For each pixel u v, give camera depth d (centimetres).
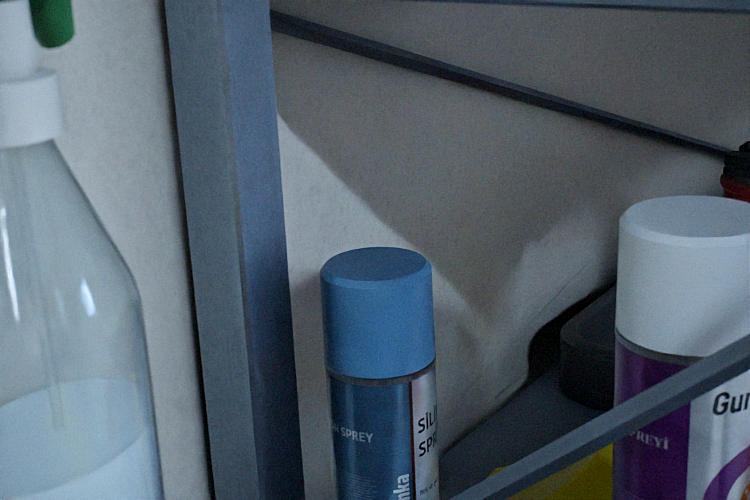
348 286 56.5
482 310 84.8
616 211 102.6
